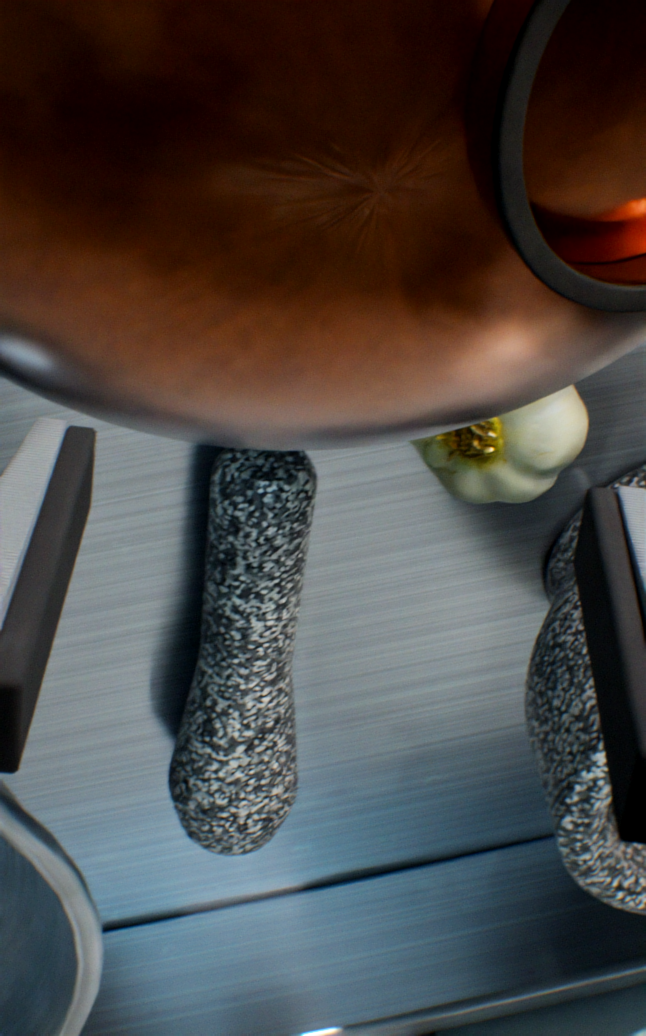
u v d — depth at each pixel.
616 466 0.583
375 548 0.587
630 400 0.565
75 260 0.278
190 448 0.543
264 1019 0.667
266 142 0.259
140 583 0.576
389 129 0.258
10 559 0.116
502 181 0.255
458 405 0.313
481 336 0.292
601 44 0.259
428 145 0.261
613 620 0.120
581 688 0.537
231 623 0.556
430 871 0.703
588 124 0.266
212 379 0.297
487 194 0.261
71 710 0.609
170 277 0.277
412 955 0.680
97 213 0.270
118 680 0.604
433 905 0.693
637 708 0.111
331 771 0.658
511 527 0.592
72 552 0.127
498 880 0.699
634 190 0.277
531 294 0.286
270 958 0.683
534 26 0.243
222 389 0.299
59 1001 0.575
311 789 0.662
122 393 0.308
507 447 0.516
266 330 0.284
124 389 0.306
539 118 0.262
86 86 0.257
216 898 0.696
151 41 0.252
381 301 0.280
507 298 0.285
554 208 0.273
